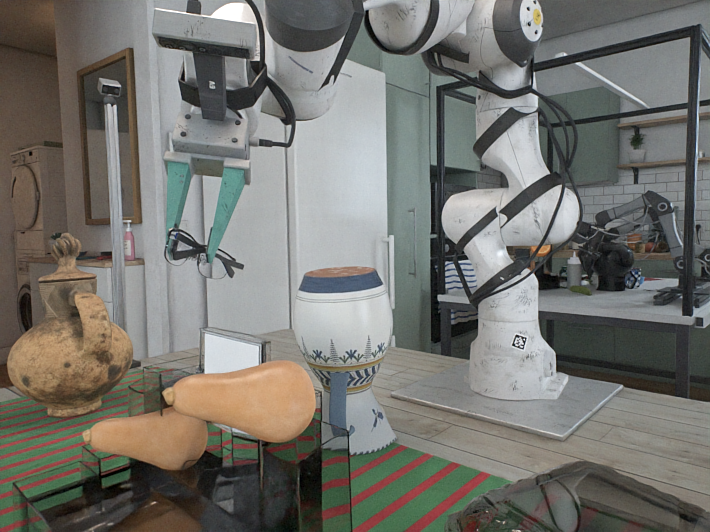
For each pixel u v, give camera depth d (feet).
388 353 4.404
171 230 1.539
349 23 1.918
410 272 8.847
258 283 7.123
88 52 9.015
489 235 3.158
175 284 7.633
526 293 3.114
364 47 8.276
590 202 14.528
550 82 15.042
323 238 6.943
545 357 3.223
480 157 3.180
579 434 2.661
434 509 1.974
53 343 2.845
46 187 13.552
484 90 2.941
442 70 2.963
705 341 11.382
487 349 3.202
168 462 1.809
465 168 10.245
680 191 13.180
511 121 2.990
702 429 2.713
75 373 2.835
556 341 13.408
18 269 14.773
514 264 3.157
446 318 8.594
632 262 8.567
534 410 2.927
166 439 1.800
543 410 2.925
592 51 6.831
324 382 2.521
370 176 7.687
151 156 7.334
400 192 8.552
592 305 7.242
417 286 9.028
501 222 3.099
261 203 6.981
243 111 1.935
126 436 1.763
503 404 3.030
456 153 9.951
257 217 7.051
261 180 6.952
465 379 3.467
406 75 8.587
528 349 3.125
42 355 2.807
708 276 8.759
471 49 2.823
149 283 7.587
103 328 2.858
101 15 8.638
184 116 1.827
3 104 14.840
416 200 8.927
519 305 3.108
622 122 13.923
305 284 2.471
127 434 1.766
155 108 7.282
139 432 1.782
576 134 2.872
